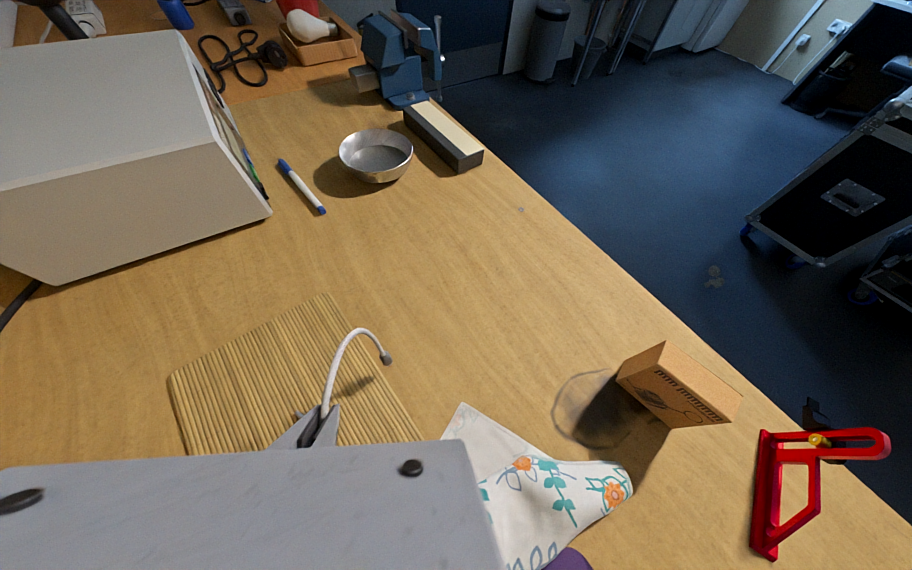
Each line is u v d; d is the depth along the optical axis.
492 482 0.233
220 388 0.272
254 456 0.081
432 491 0.072
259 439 0.253
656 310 0.358
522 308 0.345
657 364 0.247
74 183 0.253
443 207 0.424
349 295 0.337
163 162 0.276
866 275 1.432
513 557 0.215
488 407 0.284
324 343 0.302
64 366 0.275
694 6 2.762
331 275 0.349
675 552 0.237
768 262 1.647
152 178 0.280
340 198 0.417
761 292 1.529
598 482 0.245
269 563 0.052
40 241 0.270
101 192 0.267
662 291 1.484
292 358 0.292
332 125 0.509
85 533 0.055
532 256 0.388
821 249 1.431
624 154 2.103
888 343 1.422
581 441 0.274
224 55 0.610
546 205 0.442
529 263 0.381
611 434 0.280
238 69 0.584
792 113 2.650
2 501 0.059
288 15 0.608
